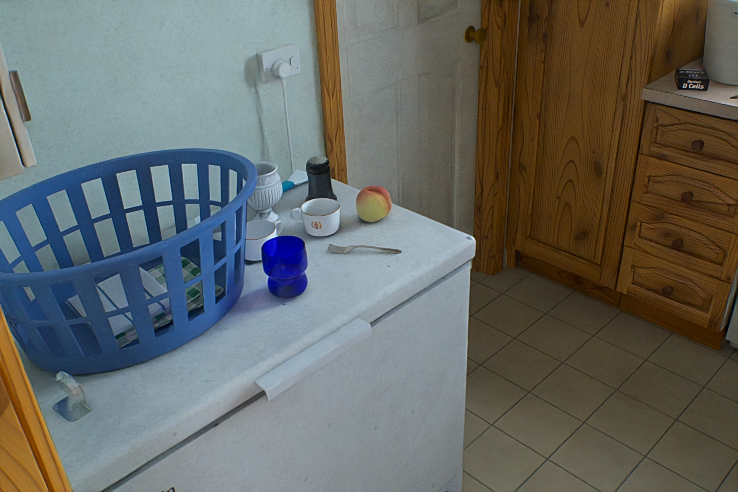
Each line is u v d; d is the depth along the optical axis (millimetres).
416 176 2458
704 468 1968
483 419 2183
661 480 1940
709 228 2195
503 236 2830
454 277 1483
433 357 1535
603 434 2101
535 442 2087
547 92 2437
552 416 2177
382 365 1404
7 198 1224
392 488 1607
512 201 2777
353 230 1535
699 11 2252
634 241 2415
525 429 2135
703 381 2277
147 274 1324
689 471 1962
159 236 1434
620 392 2254
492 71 2471
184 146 1655
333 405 1333
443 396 1628
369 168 2273
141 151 1579
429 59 2294
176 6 1519
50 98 1395
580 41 2269
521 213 2740
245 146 1782
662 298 2424
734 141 2044
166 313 1258
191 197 1719
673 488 1915
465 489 1950
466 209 2753
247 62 1699
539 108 2495
